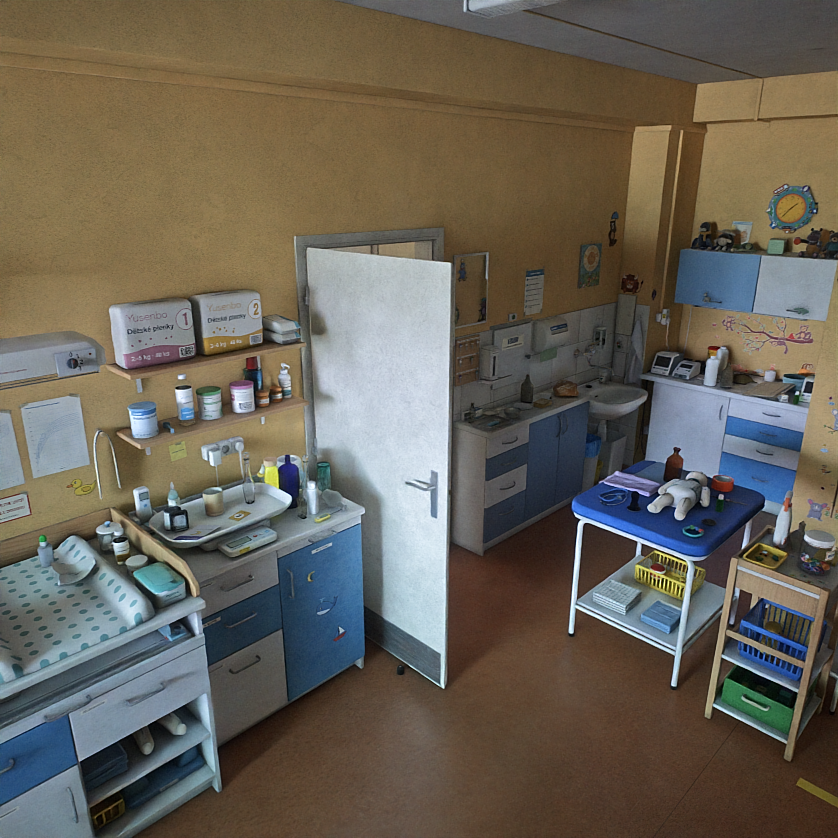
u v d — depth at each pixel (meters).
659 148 4.988
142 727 2.555
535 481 4.676
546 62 3.774
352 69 2.896
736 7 2.848
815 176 4.853
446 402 2.813
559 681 3.344
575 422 4.876
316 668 3.167
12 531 2.625
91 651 2.158
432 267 2.693
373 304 2.992
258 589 2.812
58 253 2.514
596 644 3.613
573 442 4.922
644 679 3.360
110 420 2.796
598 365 5.509
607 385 5.382
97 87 2.479
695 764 2.869
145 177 2.671
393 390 3.030
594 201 4.936
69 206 2.504
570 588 4.112
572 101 4.020
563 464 4.893
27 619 2.272
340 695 3.246
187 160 2.773
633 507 3.319
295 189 3.160
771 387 4.945
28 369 2.048
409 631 3.364
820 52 3.811
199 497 3.158
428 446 2.953
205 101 2.769
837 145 4.718
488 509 4.351
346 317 3.145
